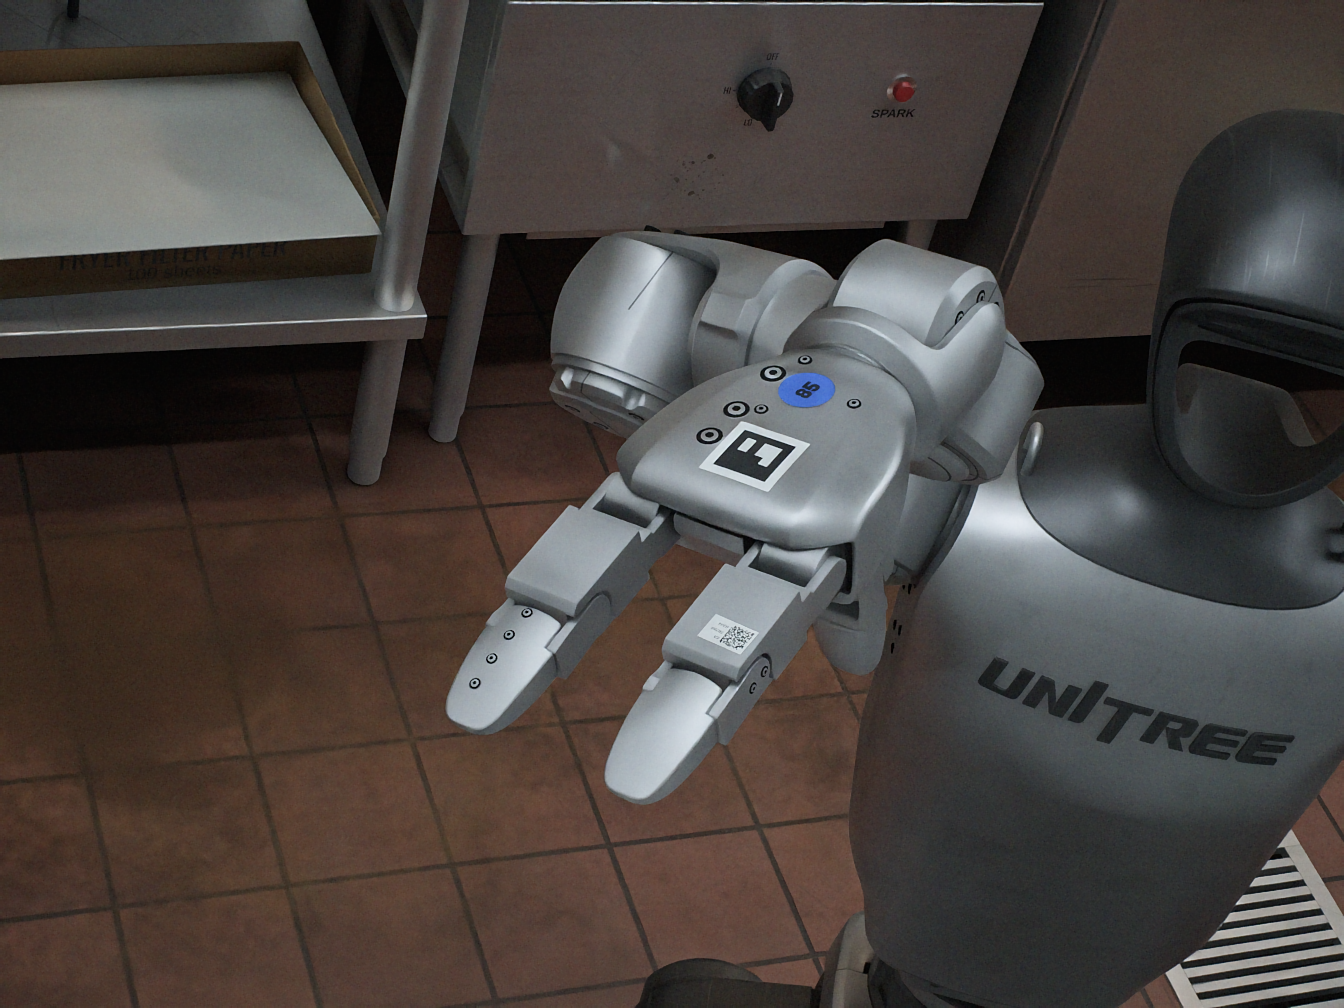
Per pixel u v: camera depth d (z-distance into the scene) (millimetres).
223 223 2449
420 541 2645
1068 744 1135
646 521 796
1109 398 3065
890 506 790
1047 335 2819
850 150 2617
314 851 2328
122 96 2621
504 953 2291
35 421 2650
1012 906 1221
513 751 2466
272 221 2466
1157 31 2552
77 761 2343
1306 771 1145
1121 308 2826
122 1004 2169
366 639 2528
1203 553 1105
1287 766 1139
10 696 2381
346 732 2438
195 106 2627
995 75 2607
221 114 2623
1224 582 1106
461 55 2493
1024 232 2708
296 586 2562
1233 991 2446
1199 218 1009
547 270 3017
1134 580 1106
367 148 3115
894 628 1217
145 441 2663
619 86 2465
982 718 1141
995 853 1197
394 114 3177
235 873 2292
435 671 2519
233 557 2570
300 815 2355
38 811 2295
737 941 2357
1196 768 1134
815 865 2443
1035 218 2687
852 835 1245
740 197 2615
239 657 2476
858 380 815
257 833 2329
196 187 2495
